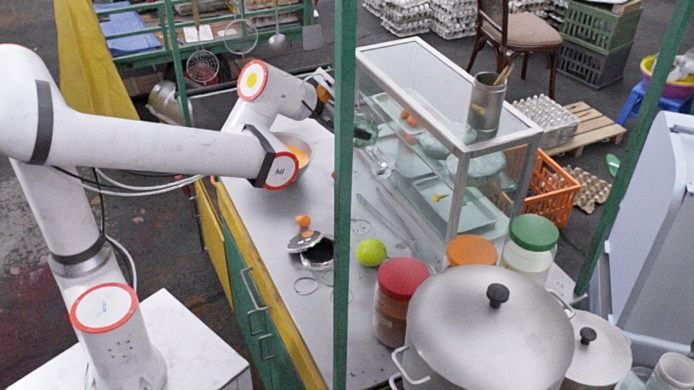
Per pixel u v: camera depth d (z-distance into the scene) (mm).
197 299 2429
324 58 4221
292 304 1299
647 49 4446
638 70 4159
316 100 1165
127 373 1083
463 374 813
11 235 2714
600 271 2375
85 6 2705
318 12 4908
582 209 2918
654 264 1890
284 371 1475
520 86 3934
